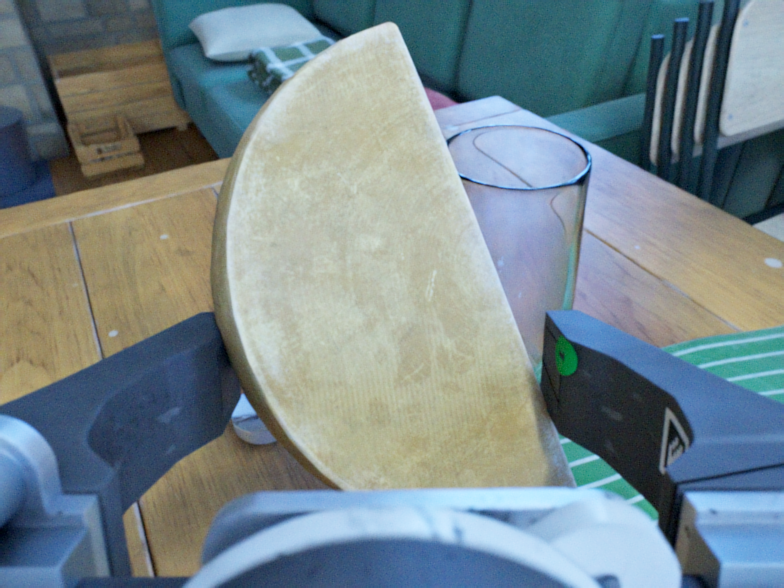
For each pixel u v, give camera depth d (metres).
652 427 0.121
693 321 0.464
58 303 0.495
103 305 0.492
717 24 0.814
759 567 0.076
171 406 0.135
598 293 0.494
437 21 1.703
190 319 0.156
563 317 0.156
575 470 0.358
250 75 1.869
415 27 1.788
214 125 2.034
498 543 0.057
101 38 2.676
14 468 0.080
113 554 0.091
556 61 1.345
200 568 0.316
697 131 0.875
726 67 0.815
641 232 0.565
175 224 0.590
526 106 1.448
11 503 0.079
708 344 0.441
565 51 1.318
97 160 2.341
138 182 0.661
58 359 0.443
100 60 2.689
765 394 0.403
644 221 0.580
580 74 1.306
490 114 0.797
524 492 0.067
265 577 0.053
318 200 0.145
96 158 2.280
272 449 0.376
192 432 0.141
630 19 1.227
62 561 0.077
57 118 2.422
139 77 2.472
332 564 0.052
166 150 2.518
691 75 0.857
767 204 1.335
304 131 0.146
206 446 0.379
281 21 2.037
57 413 0.109
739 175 1.367
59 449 0.097
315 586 0.050
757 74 0.831
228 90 1.841
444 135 0.747
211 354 0.143
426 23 1.744
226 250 0.137
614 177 0.652
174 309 0.486
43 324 0.474
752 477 0.089
